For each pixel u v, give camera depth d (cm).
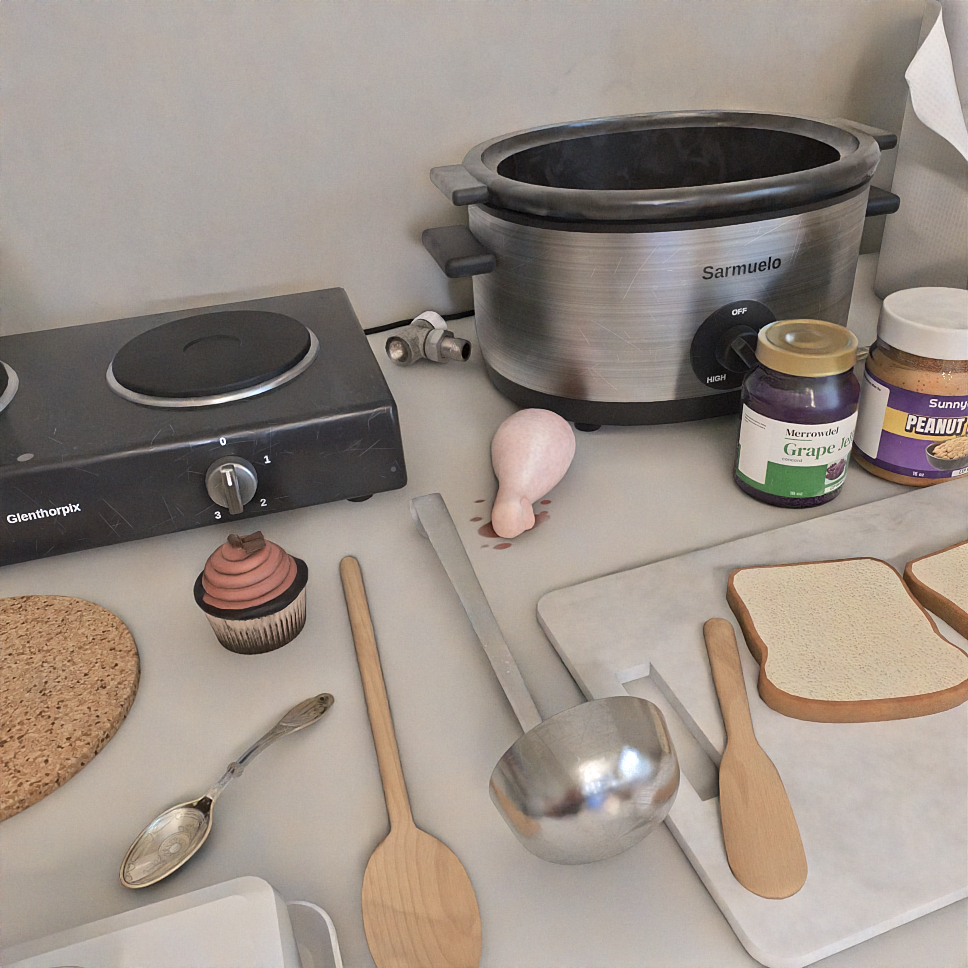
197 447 60.9
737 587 52.7
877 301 93.2
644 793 36.6
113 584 59.8
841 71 95.0
